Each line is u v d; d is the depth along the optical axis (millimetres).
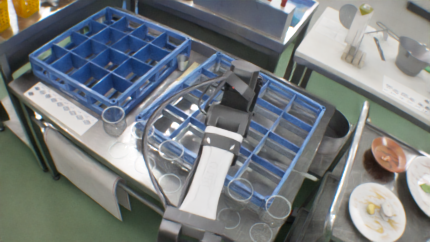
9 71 1142
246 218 921
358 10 1250
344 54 1247
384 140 996
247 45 1443
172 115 1094
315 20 2732
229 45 1495
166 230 432
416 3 2136
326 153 1753
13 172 1622
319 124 1241
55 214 1515
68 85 1088
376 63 1309
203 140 531
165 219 440
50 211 1520
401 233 768
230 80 571
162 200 503
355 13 1403
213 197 474
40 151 1472
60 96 1130
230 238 871
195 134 1084
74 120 1064
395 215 817
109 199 1245
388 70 1290
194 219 444
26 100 1091
